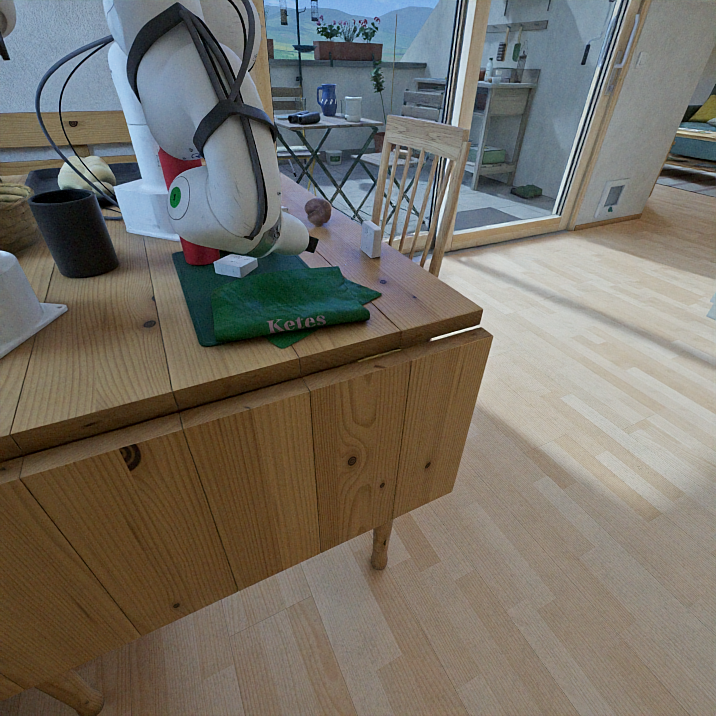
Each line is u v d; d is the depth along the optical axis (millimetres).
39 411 362
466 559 1013
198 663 828
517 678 818
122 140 1530
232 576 557
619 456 1291
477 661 840
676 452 1309
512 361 1696
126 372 409
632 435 1366
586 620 906
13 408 364
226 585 563
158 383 396
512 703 785
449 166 1108
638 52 2434
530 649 859
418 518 1102
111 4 421
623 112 2643
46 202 564
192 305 518
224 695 787
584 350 1772
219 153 357
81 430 367
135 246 682
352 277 600
